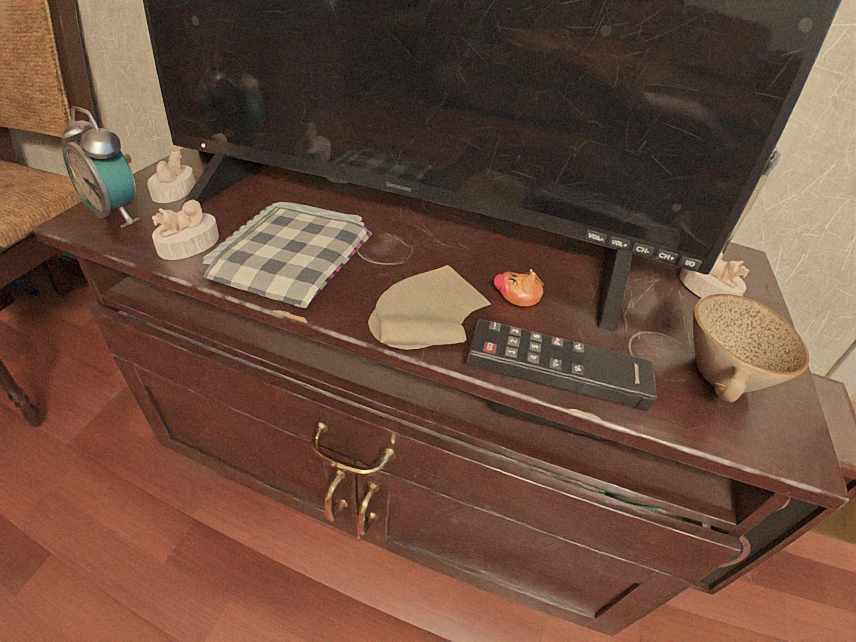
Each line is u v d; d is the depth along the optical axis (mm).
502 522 574
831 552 879
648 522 465
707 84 363
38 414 998
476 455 518
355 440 581
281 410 607
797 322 673
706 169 405
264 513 917
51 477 924
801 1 296
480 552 669
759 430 373
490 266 533
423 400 551
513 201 504
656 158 418
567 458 500
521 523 561
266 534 884
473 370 410
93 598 755
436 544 707
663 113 392
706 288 504
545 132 445
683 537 459
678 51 357
